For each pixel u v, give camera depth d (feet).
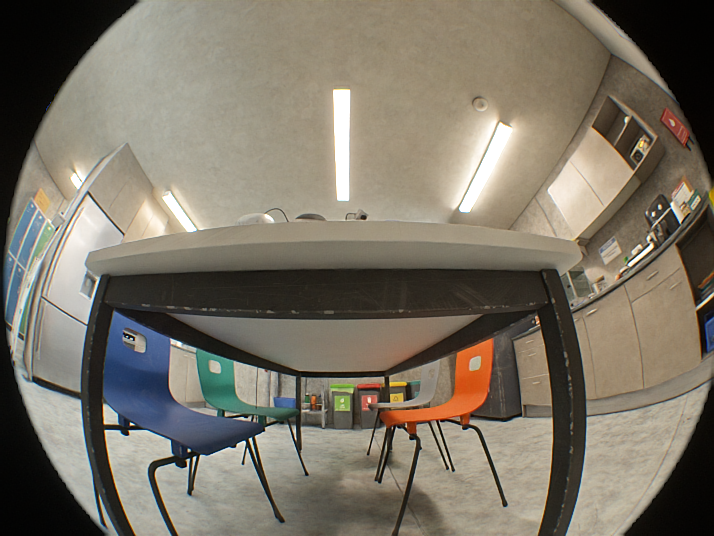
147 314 1.031
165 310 0.694
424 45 2.957
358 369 5.012
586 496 0.639
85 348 0.466
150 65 1.668
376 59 3.401
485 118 4.610
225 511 1.335
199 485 1.720
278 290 0.729
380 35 2.797
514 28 1.801
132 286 0.684
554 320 0.725
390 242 0.658
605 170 2.888
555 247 0.704
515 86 3.424
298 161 6.109
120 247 0.601
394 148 5.861
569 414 0.529
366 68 3.628
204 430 1.208
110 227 3.598
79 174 2.874
